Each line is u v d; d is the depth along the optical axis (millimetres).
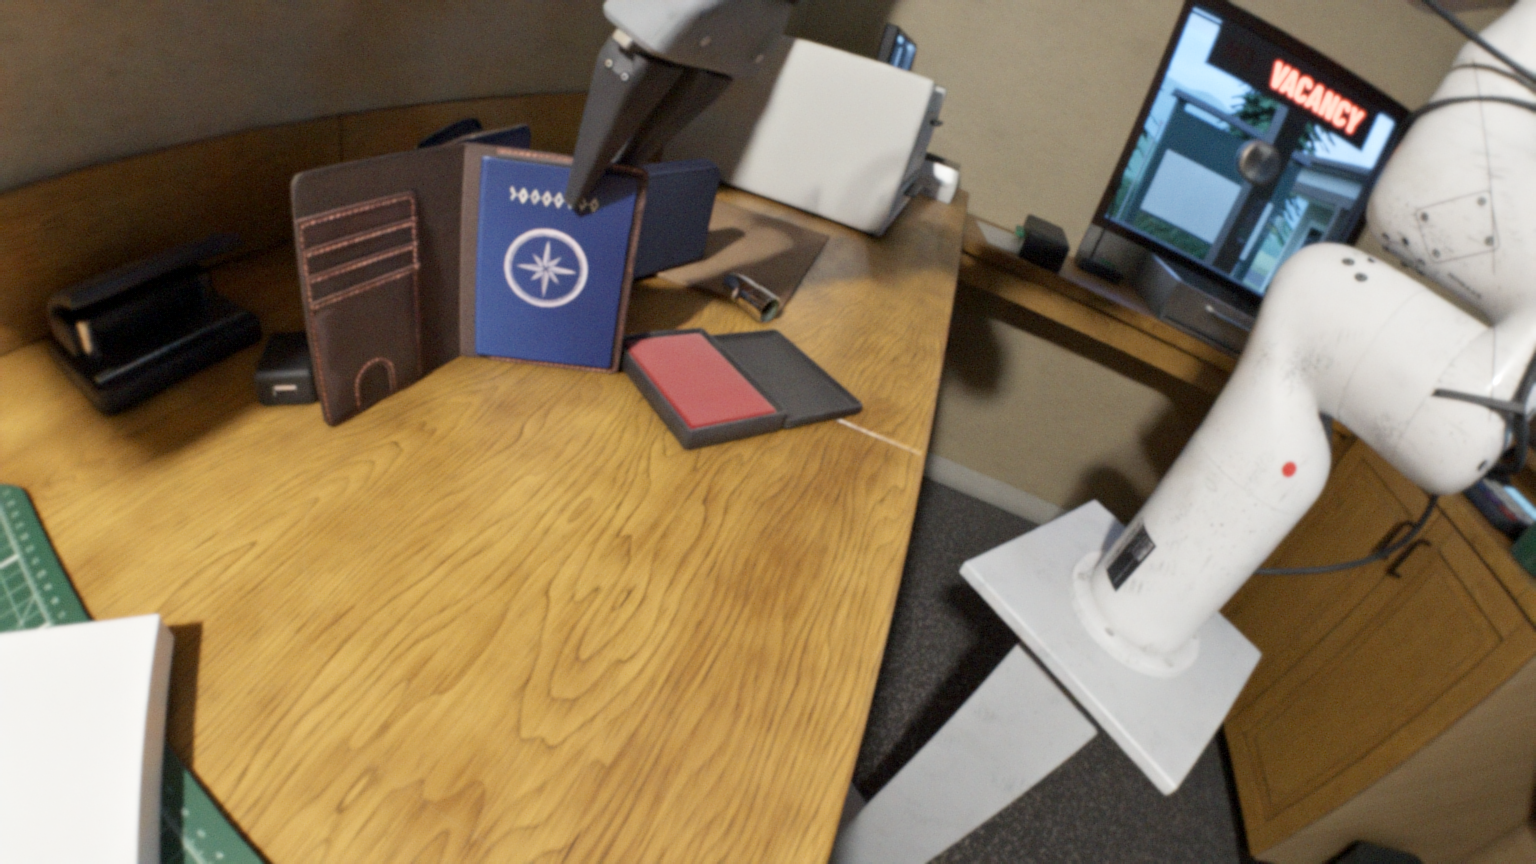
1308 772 941
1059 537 498
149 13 246
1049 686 453
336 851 139
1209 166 4776
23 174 213
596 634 237
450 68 539
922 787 590
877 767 1141
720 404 373
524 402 346
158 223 309
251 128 361
